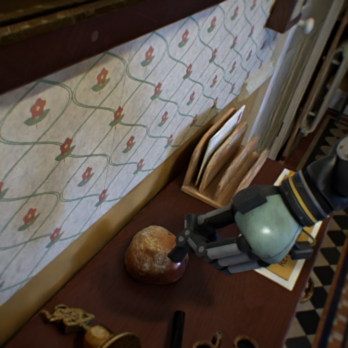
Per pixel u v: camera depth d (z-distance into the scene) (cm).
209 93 98.7
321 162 49.4
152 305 71.9
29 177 50.8
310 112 279.0
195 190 95.4
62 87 48.7
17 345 61.8
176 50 71.8
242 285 79.5
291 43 164.7
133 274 74.1
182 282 76.9
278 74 165.3
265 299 78.2
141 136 75.0
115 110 62.3
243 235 51.3
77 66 49.4
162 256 73.2
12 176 47.9
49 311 66.9
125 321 68.5
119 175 74.1
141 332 67.7
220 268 56.0
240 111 104.3
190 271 79.2
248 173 97.0
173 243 75.1
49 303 68.0
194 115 96.2
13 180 48.4
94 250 79.8
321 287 202.0
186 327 70.2
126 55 58.1
